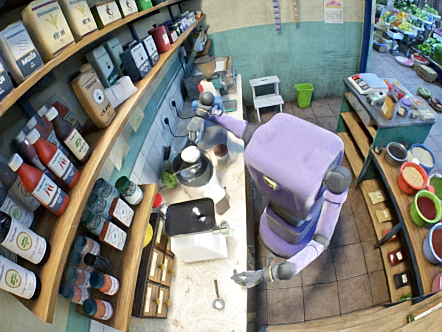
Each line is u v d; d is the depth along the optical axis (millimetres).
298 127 926
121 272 552
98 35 467
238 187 1158
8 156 365
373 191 1665
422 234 891
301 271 1484
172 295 808
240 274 689
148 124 1268
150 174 1215
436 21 3391
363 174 1703
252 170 1025
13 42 226
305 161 815
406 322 460
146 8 829
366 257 1393
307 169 796
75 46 384
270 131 958
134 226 668
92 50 643
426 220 841
